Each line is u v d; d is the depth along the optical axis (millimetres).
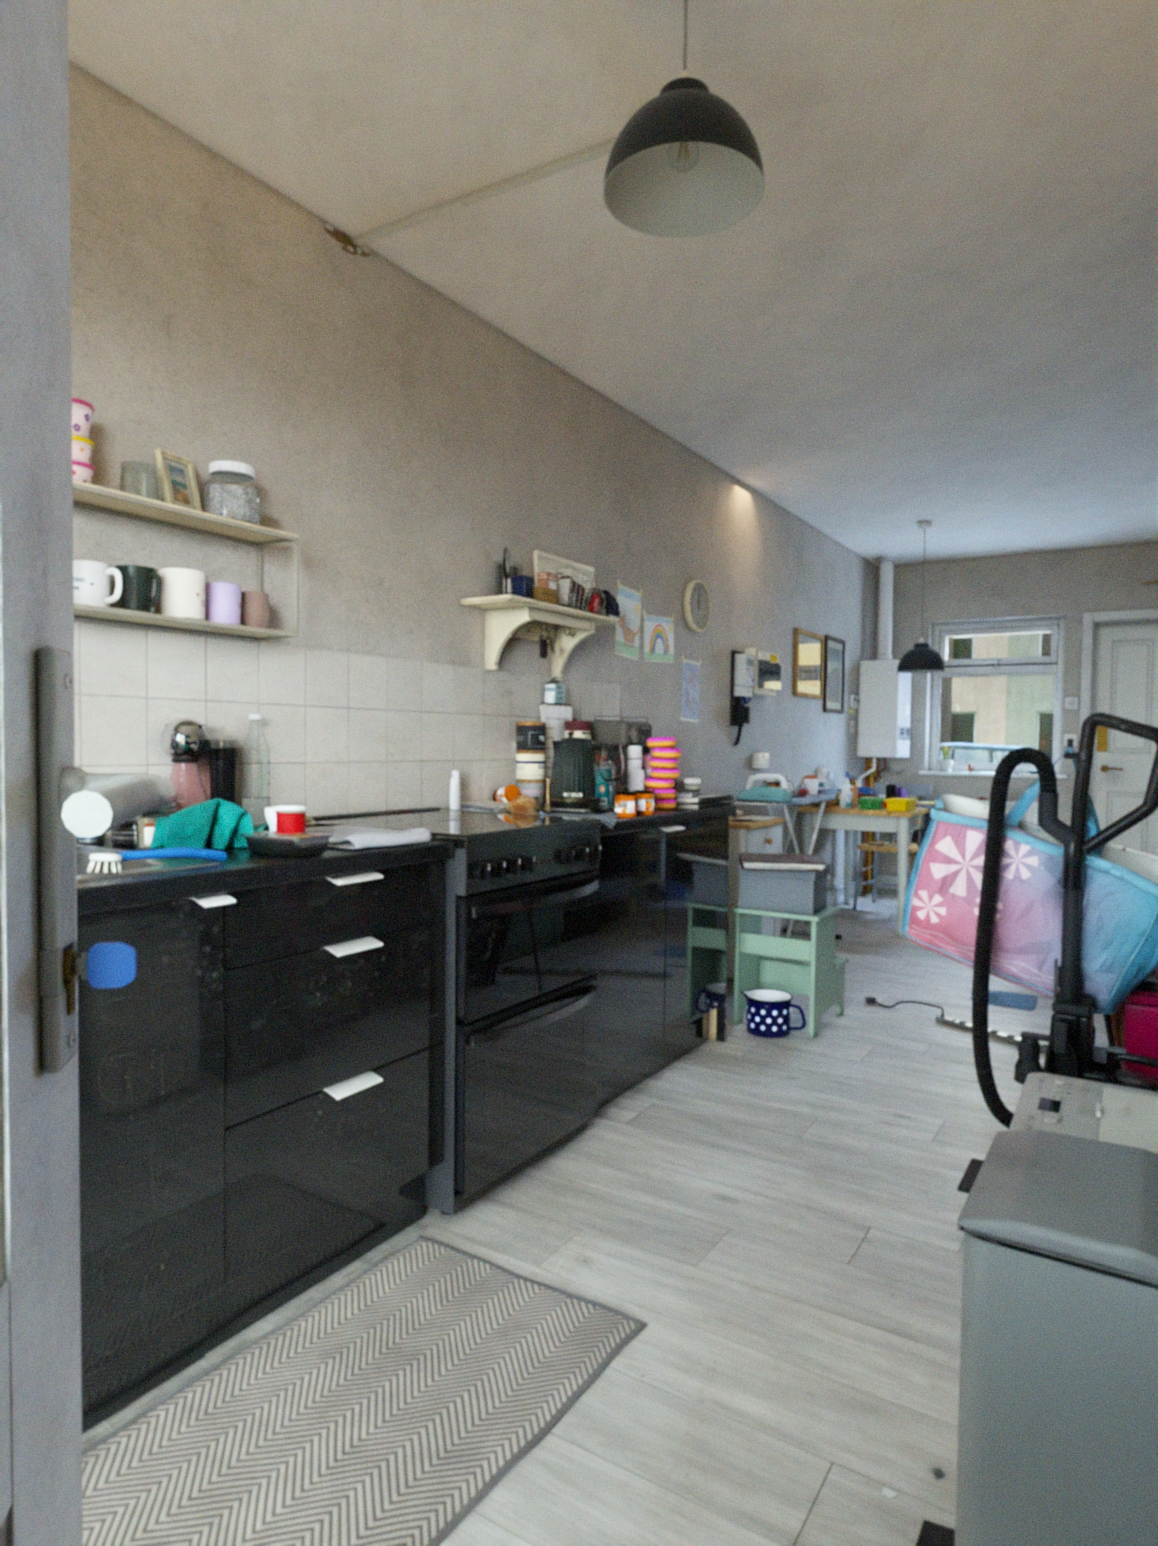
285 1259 1869
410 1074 2077
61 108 509
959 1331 1815
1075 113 2081
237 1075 1687
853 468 4762
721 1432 1541
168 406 2169
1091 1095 1582
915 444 4373
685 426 4162
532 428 3388
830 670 6400
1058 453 4481
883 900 6882
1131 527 5958
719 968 3496
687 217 1842
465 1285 1938
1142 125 2119
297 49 1916
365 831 2125
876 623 7363
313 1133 1843
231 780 2249
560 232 2592
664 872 3087
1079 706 6622
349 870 1868
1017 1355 1027
